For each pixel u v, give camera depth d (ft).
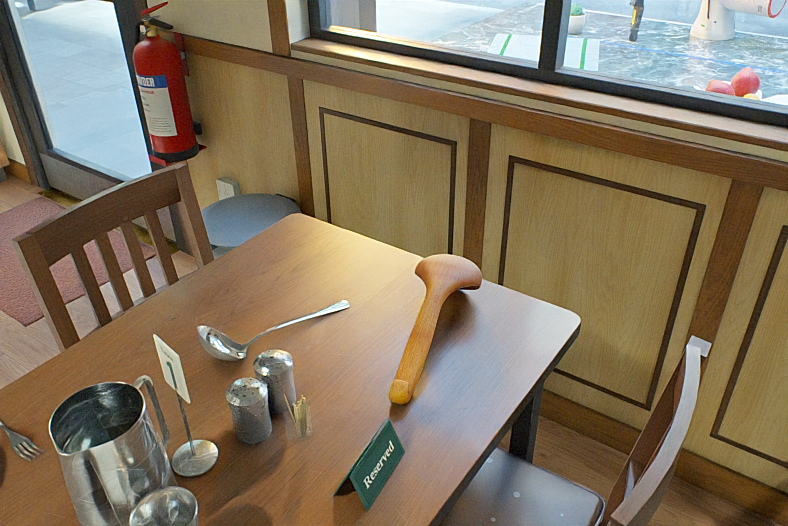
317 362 3.678
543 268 5.826
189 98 7.618
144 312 4.079
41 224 4.169
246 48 6.685
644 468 3.609
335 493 2.928
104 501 2.527
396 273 4.384
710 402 5.466
